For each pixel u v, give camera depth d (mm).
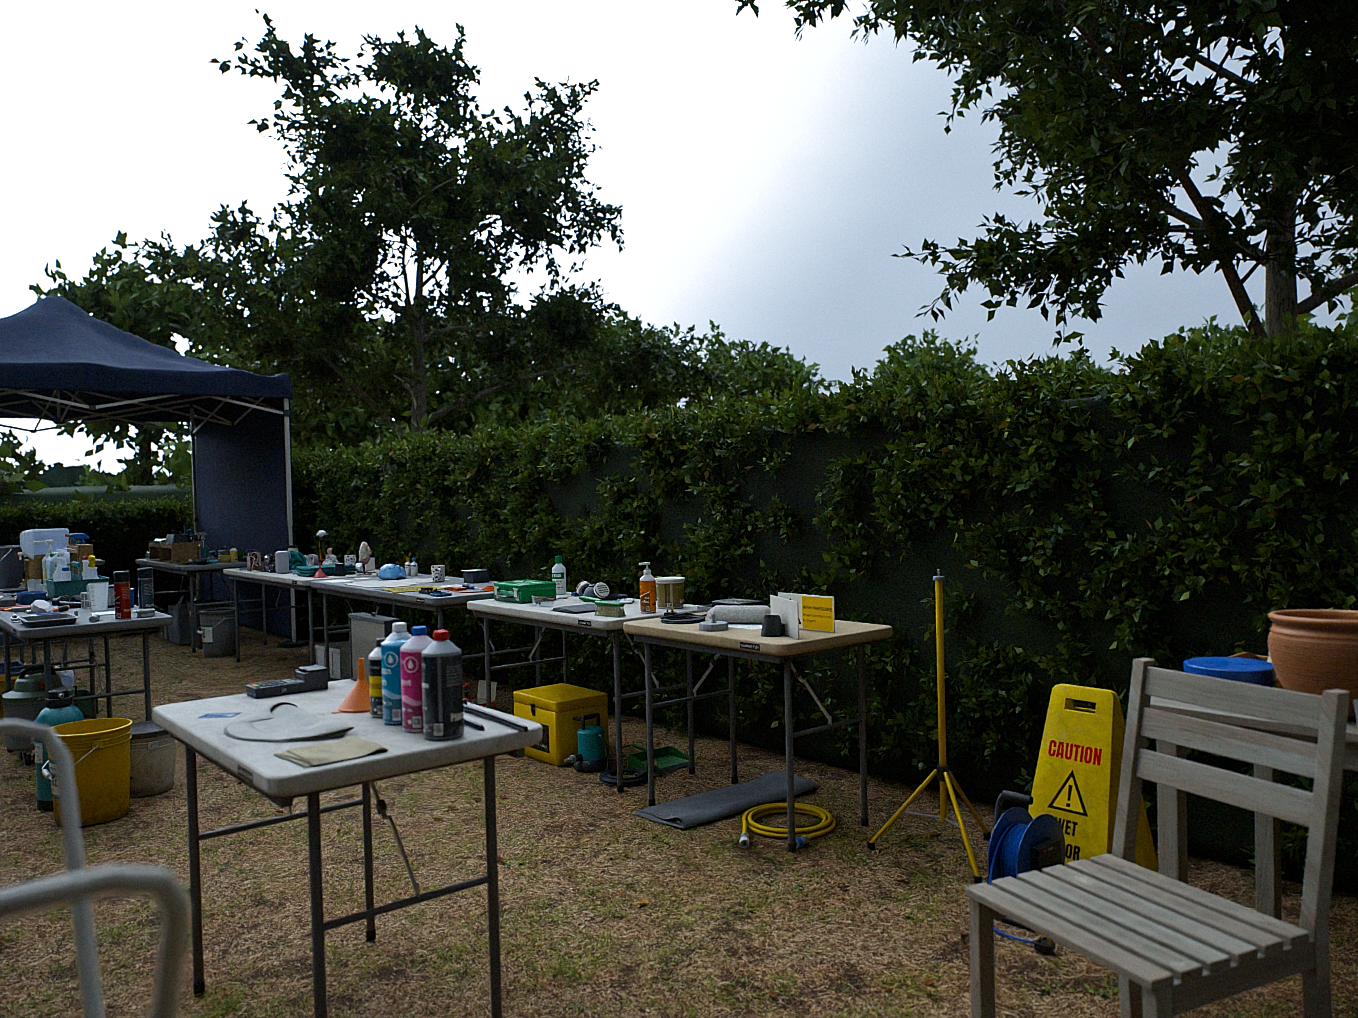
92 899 3309
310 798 2053
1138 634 3414
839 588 4551
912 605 4247
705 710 5275
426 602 5401
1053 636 3763
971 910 2095
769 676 4849
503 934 2966
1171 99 11337
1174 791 2477
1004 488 3816
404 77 23354
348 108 19691
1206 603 3342
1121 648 3447
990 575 3958
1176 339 3429
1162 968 1745
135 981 2730
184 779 4732
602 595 4905
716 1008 2507
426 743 2180
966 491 3949
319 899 2060
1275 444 3088
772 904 3130
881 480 4209
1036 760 3833
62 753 1051
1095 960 1789
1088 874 2158
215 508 10758
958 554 4067
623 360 25498
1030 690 3789
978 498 3988
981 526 3851
